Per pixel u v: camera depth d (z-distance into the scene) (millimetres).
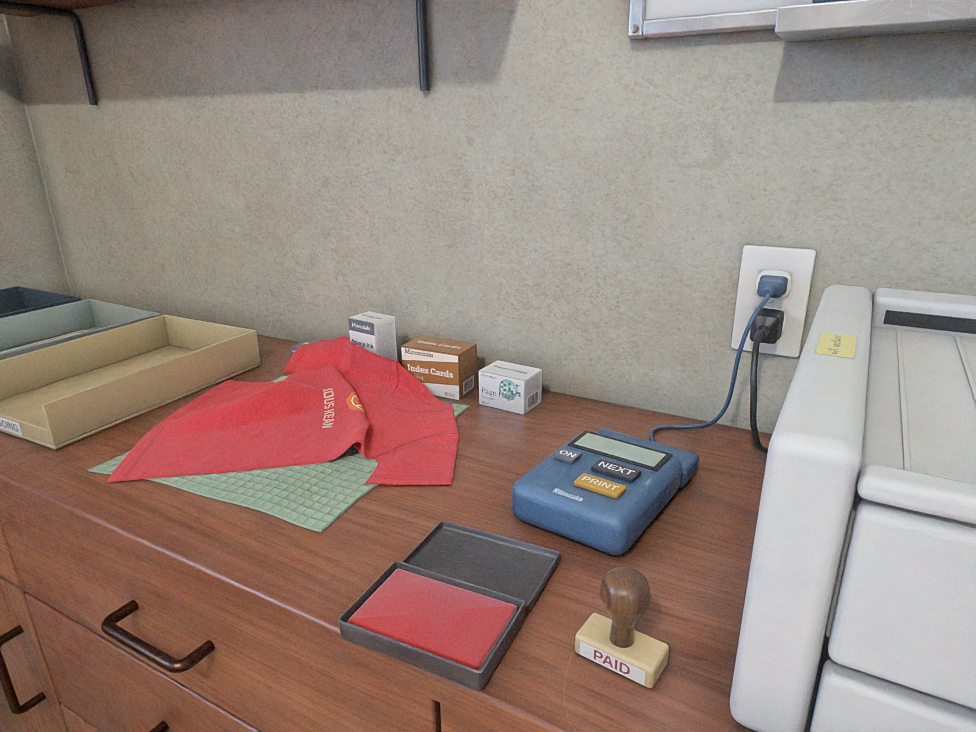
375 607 454
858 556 305
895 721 319
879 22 513
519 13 728
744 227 682
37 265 1307
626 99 701
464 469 664
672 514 583
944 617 294
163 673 658
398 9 800
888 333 532
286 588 495
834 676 330
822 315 498
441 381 835
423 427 749
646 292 756
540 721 383
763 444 708
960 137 572
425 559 522
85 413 738
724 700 394
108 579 646
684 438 724
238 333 958
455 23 769
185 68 1008
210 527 573
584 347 818
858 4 516
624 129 711
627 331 783
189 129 1045
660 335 764
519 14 729
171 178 1103
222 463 675
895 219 615
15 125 1234
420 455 687
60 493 630
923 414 384
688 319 742
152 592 607
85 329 1133
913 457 335
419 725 465
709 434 732
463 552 530
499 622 439
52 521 669
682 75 666
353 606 454
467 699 407
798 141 634
